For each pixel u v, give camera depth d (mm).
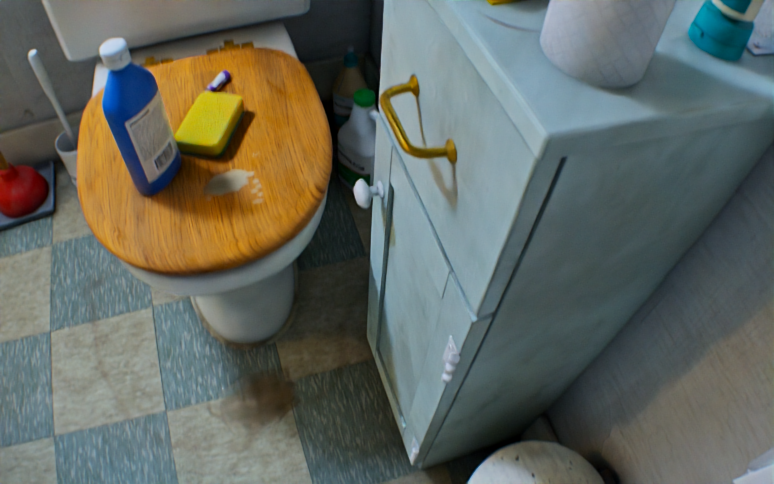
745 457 437
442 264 470
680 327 505
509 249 348
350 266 1151
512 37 298
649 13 238
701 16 302
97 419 930
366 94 1104
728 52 301
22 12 960
